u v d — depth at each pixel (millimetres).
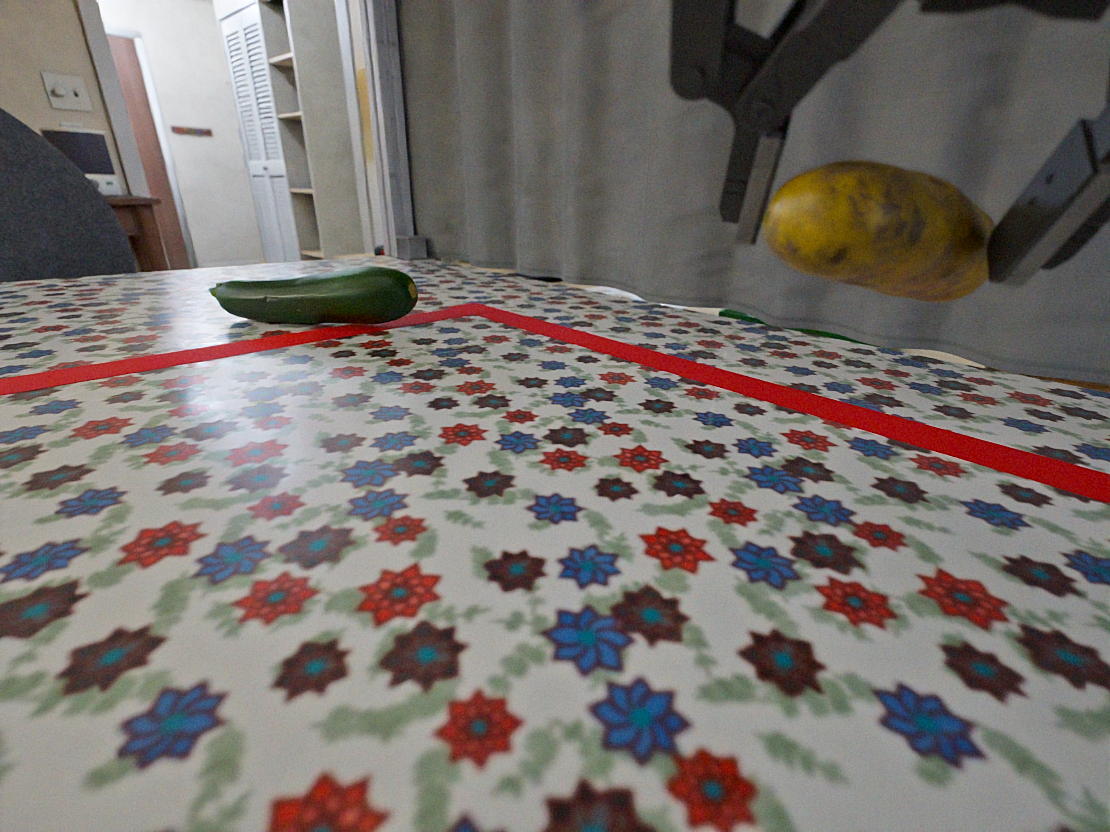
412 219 911
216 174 5309
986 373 401
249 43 4186
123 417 283
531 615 161
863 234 132
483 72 722
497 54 713
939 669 147
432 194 880
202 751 120
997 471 256
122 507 207
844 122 448
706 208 556
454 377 357
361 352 402
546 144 701
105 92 1976
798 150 468
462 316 520
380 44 789
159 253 2016
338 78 3645
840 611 167
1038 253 137
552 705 133
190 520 200
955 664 149
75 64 1908
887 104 427
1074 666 149
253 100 4001
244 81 4050
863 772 120
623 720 130
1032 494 237
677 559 188
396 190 874
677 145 545
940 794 116
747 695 138
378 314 448
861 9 102
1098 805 115
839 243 134
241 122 4257
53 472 229
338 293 441
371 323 462
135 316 483
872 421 308
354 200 3971
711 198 551
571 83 627
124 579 170
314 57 3500
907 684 142
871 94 435
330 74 3601
